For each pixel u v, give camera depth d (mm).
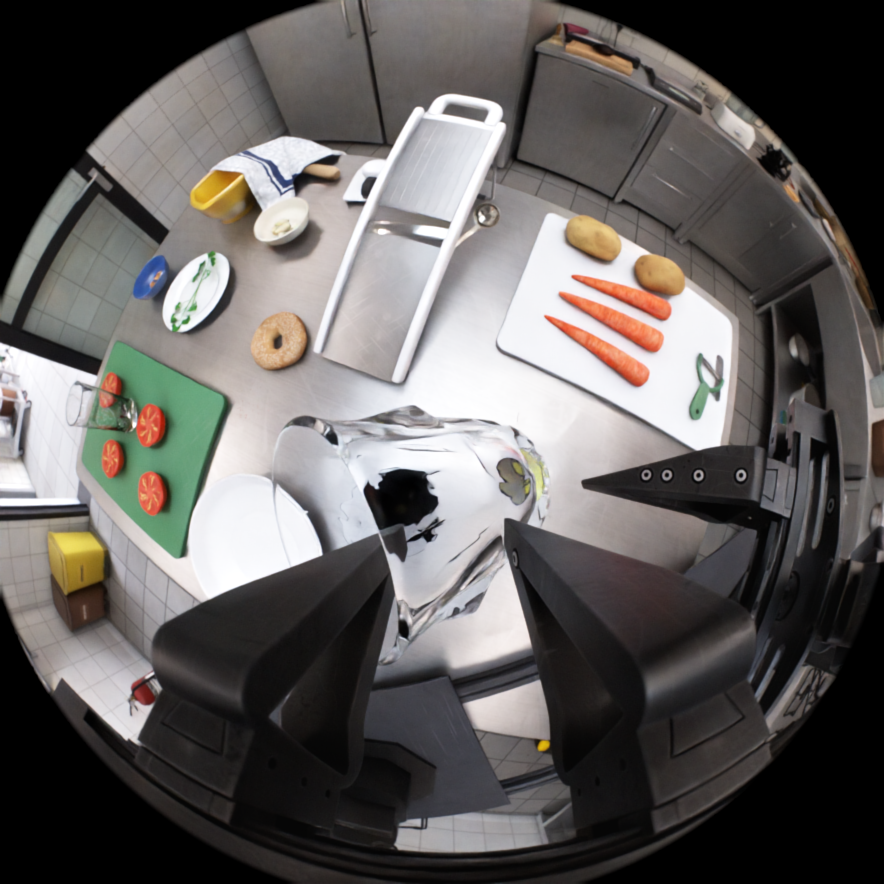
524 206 461
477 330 444
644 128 771
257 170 388
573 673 57
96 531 1326
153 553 427
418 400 438
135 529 430
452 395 438
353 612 63
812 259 678
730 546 379
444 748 364
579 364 426
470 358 441
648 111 681
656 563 416
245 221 470
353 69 825
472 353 442
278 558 419
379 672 411
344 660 66
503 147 1239
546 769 379
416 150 317
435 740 365
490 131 293
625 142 953
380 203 349
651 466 112
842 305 530
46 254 422
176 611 1290
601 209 1421
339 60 748
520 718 401
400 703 372
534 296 434
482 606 417
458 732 366
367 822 231
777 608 61
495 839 901
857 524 411
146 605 1291
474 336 444
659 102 589
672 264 384
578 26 469
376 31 541
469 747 363
